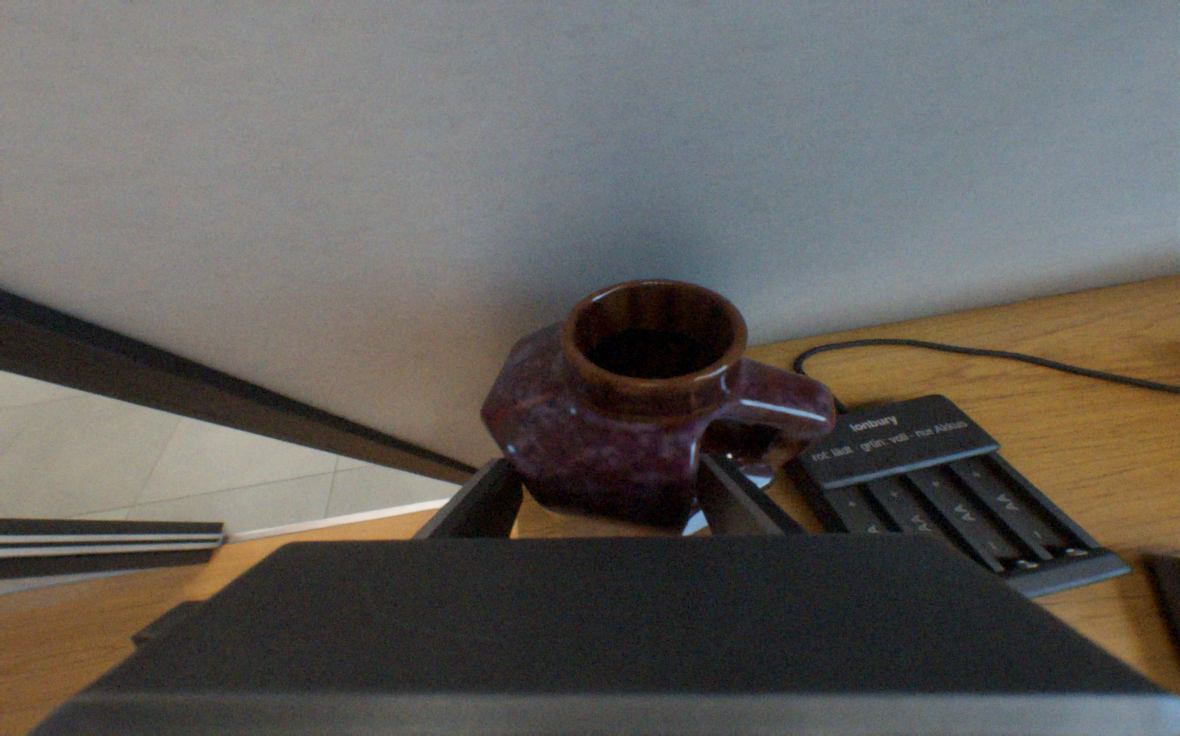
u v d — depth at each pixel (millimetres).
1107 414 200
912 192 144
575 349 74
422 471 399
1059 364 217
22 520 669
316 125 91
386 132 95
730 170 122
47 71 75
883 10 88
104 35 72
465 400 264
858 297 215
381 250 130
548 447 93
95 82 78
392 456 329
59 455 1195
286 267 130
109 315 138
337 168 102
